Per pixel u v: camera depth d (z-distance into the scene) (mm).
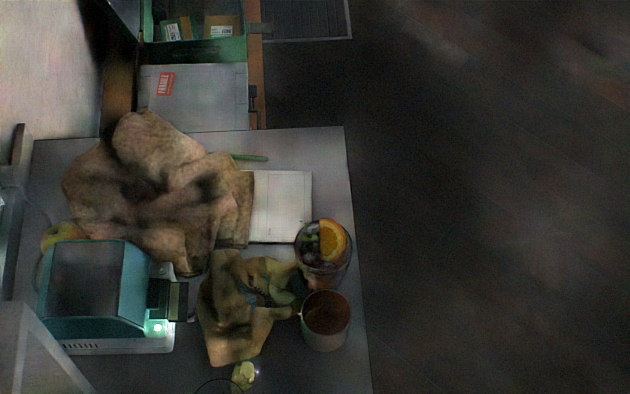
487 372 2140
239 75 1893
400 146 2526
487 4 2852
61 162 1419
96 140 1445
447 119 2583
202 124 1815
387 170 2478
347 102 2618
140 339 1164
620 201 2422
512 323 2213
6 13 1387
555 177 2467
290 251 1328
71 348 1190
